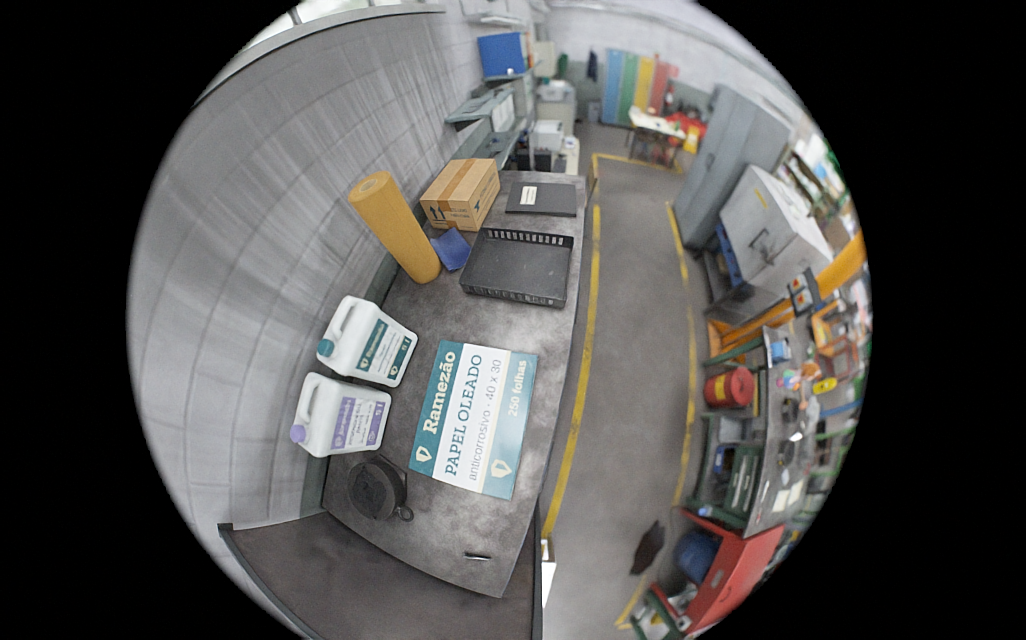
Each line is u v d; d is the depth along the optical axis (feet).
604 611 2.776
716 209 5.119
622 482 4.728
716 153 4.225
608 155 10.388
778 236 2.548
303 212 1.405
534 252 2.567
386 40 1.176
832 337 3.618
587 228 8.246
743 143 2.809
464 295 2.484
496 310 2.350
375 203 1.532
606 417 5.549
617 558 3.718
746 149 2.850
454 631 0.700
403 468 1.819
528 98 5.605
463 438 1.801
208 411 0.712
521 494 1.612
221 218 0.723
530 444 1.784
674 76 7.157
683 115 9.197
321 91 1.001
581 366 6.236
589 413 5.677
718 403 4.523
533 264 2.500
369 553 1.417
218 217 0.696
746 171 3.228
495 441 1.757
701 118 8.366
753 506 1.662
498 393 1.920
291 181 1.189
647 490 4.465
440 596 1.129
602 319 6.697
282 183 1.119
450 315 2.408
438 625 0.737
